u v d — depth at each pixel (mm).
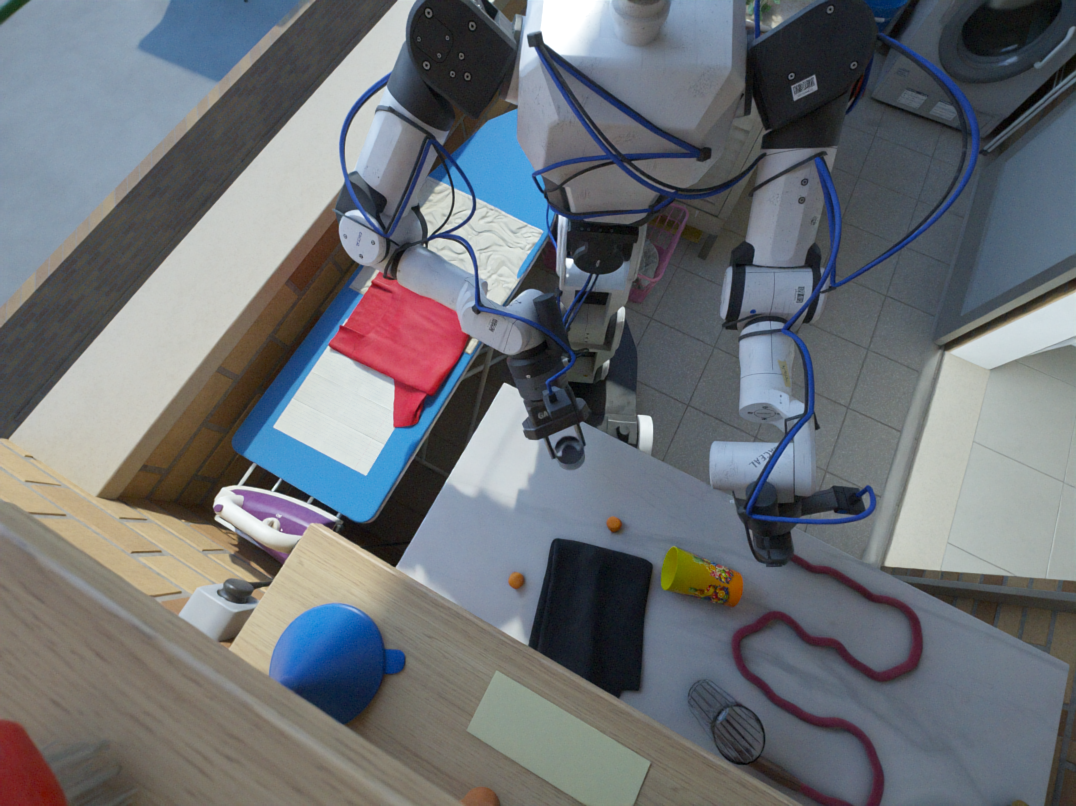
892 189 2126
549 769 413
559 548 836
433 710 428
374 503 871
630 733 421
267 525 746
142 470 816
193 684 171
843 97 501
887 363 1867
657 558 846
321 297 1032
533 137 555
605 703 429
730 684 783
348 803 159
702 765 413
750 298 608
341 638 418
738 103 505
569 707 428
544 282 1991
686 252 2031
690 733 762
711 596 770
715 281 1986
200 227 892
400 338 963
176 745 165
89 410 781
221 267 864
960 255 1985
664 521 865
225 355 846
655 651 800
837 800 722
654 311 1948
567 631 801
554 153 557
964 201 2104
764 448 545
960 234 2049
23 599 180
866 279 1984
